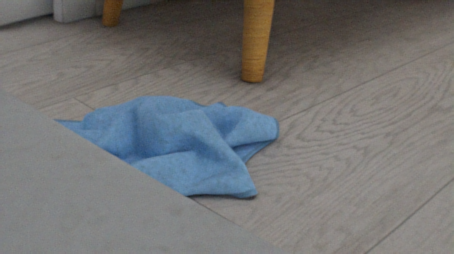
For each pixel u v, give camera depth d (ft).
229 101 2.273
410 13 3.556
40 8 3.080
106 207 0.307
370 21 3.330
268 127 1.956
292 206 1.668
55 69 2.498
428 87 2.494
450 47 3.013
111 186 0.325
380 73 2.608
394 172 1.849
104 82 2.390
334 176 1.818
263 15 2.348
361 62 2.719
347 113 2.223
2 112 0.400
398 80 2.546
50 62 2.569
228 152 1.726
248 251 0.281
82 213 0.301
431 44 3.032
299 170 1.844
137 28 3.020
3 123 0.385
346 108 2.262
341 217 1.625
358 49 2.880
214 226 0.297
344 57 2.766
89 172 0.337
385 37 3.081
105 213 0.302
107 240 0.283
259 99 2.301
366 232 1.564
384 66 2.690
